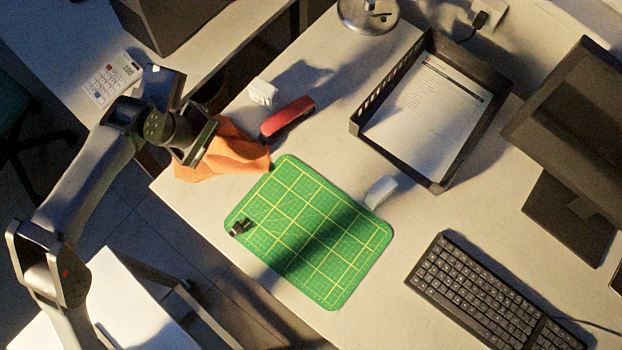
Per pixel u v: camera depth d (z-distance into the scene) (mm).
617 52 746
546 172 943
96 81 1010
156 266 1585
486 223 909
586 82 603
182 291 1358
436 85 1029
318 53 1062
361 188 935
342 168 951
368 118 993
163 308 840
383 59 1059
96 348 640
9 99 1323
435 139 976
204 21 1076
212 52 1059
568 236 886
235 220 902
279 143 971
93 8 1118
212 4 1056
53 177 1707
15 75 1899
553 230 891
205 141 759
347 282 858
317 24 1096
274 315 1531
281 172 942
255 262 873
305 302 845
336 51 1065
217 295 1553
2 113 1305
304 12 1313
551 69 987
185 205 914
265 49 1951
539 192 924
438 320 833
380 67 1050
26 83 1881
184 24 1018
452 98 1017
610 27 767
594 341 808
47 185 1693
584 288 853
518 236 898
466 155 947
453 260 858
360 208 916
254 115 995
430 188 912
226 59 1064
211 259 1601
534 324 807
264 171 933
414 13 1185
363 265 871
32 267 497
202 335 1497
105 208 1664
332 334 823
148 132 606
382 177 879
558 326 804
